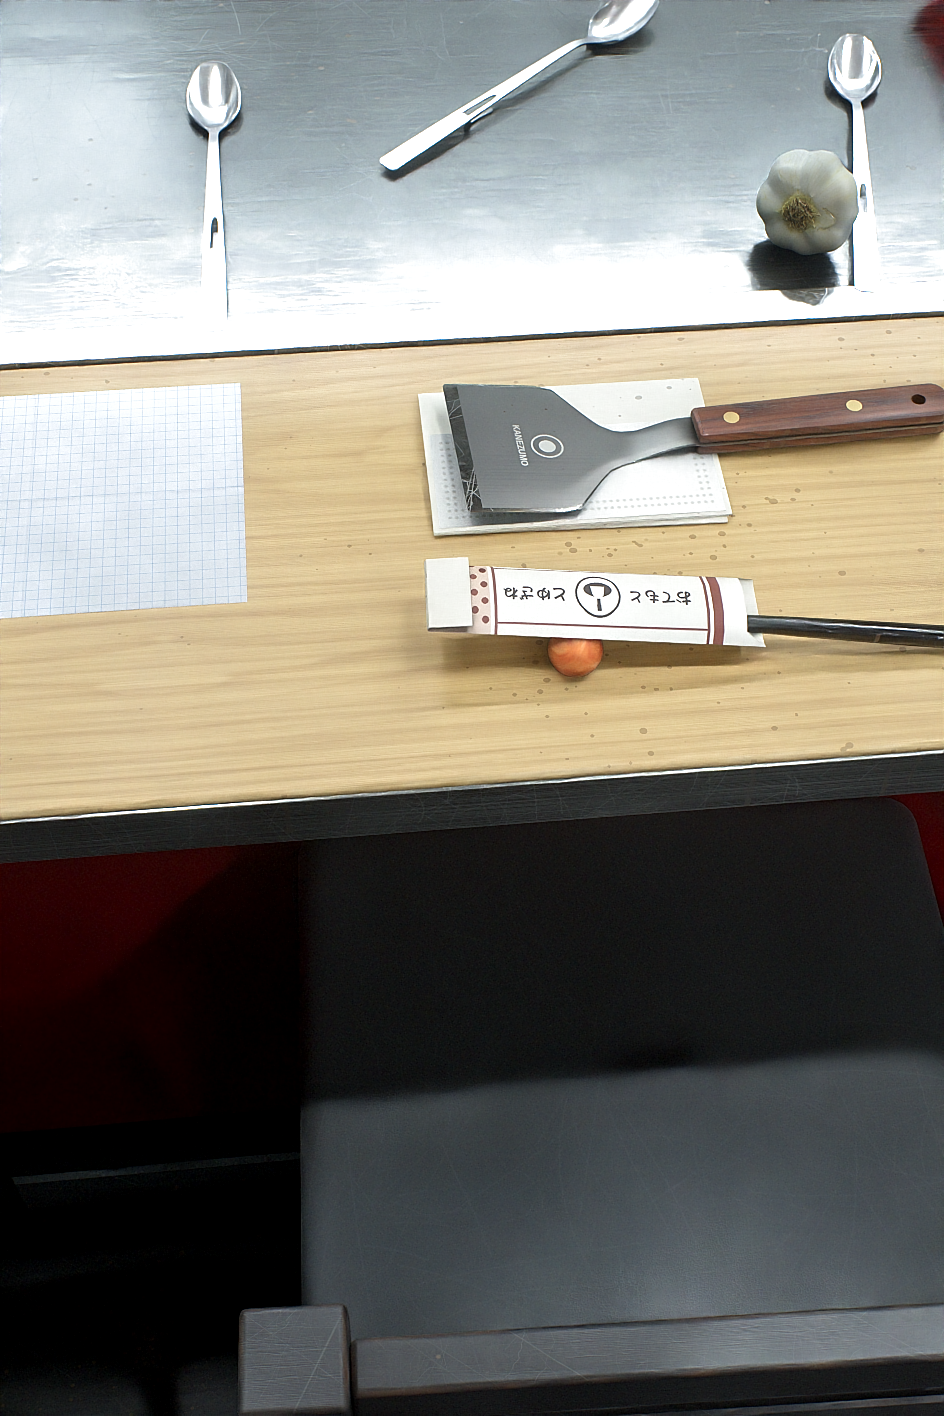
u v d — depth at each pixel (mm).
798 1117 912
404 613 705
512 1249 869
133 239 846
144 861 1082
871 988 959
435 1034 938
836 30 959
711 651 696
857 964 967
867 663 693
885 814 1029
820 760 669
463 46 945
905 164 889
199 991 1221
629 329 805
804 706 680
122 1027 1251
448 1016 944
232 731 669
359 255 841
